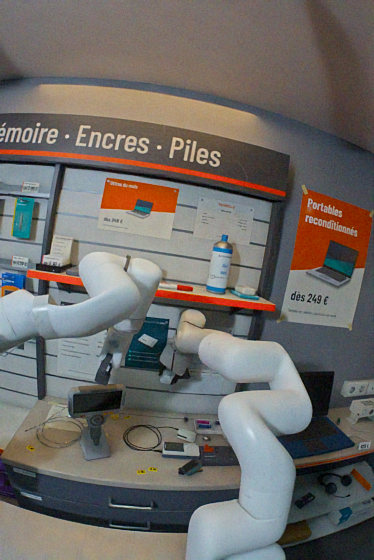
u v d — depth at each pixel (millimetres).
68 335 377
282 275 1025
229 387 1028
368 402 1035
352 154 1001
